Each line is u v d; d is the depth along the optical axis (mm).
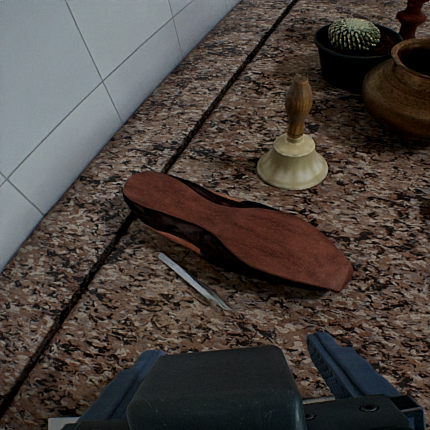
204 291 408
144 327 404
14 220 457
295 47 657
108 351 392
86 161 543
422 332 370
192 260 442
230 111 575
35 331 412
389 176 480
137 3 502
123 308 418
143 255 452
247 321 397
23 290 442
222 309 407
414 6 542
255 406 70
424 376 346
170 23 594
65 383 377
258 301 408
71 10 407
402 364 355
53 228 487
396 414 88
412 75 415
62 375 382
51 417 358
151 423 71
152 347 391
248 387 75
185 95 607
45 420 356
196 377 84
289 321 392
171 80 634
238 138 542
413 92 428
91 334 404
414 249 421
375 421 87
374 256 422
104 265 453
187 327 399
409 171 482
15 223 460
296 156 448
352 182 481
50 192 499
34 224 492
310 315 393
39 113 431
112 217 487
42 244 475
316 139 527
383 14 704
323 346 182
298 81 364
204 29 700
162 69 628
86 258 458
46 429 351
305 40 667
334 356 164
